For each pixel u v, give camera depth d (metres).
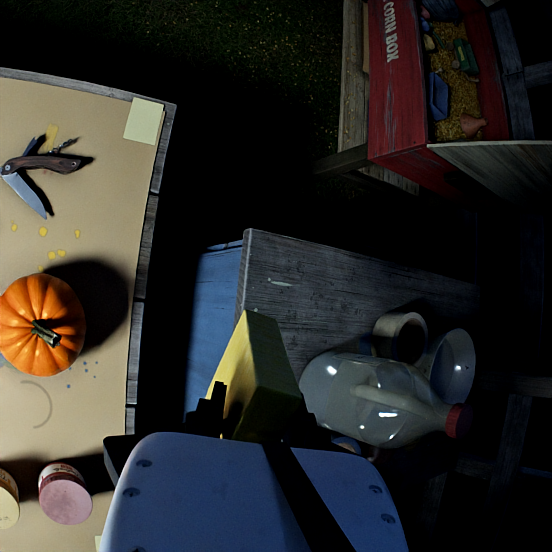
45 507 0.384
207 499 0.109
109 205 0.514
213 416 0.191
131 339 0.533
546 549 1.286
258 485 0.121
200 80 1.360
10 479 0.396
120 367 0.521
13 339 0.368
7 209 0.431
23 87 0.427
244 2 1.465
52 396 0.463
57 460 0.458
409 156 1.196
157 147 0.553
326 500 0.118
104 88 0.501
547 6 1.522
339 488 0.127
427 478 0.795
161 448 0.137
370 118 1.282
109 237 0.515
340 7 1.798
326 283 0.621
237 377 0.239
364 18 1.621
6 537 0.390
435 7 1.344
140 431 0.920
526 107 1.758
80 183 0.489
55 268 0.472
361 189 1.808
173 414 0.739
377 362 0.515
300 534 0.098
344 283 0.642
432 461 0.802
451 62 1.495
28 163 0.429
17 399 0.434
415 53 1.120
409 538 2.062
